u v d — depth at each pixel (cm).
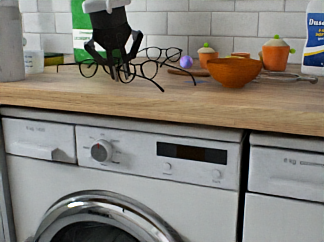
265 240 79.6
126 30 82.3
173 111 73.3
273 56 103.9
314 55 97.8
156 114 74.8
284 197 76.5
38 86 87.1
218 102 71.1
